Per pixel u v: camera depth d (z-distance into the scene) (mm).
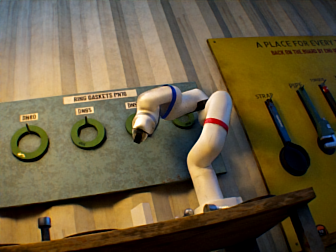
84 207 1131
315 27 1954
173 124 1328
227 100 1136
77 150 1201
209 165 1098
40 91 1353
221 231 803
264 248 1157
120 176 1173
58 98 1311
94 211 1142
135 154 1230
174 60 1551
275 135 1376
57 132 1228
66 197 1098
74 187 1122
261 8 1958
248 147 1371
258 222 836
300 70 1625
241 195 1263
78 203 1126
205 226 701
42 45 1486
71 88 1400
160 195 1199
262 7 1966
